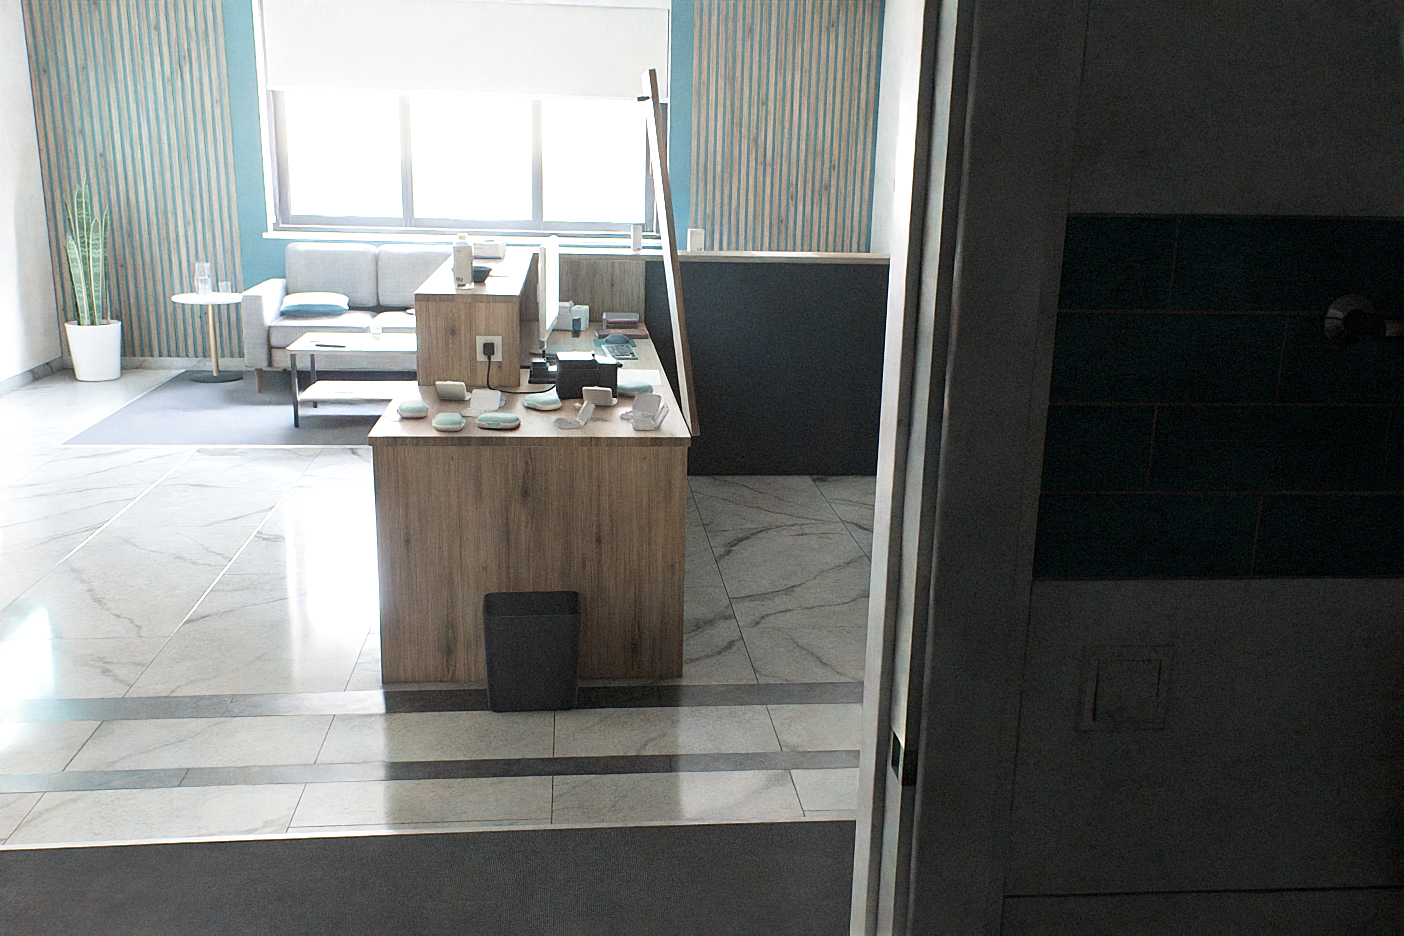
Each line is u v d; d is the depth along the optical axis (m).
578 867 2.816
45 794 3.090
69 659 3.866
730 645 4.088
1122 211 1.004
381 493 3.597
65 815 2.998
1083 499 1.062
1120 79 0.978
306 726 3.463
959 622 1.069
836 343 6.072
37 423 6.891
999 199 0.982
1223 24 0.975
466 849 2.879
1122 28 0.968
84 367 8.016
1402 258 1.037
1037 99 0.965
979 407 1.023
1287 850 1.169
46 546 4.893
